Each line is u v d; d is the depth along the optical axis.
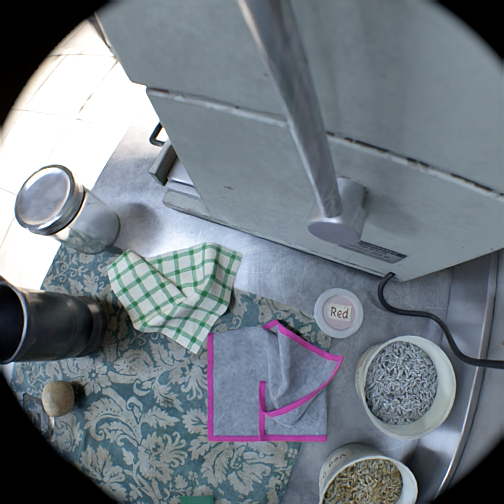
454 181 0.144
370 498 0.255
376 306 0.367
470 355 0.288
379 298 0.353
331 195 0.144
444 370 0.290
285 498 0.296
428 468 0.271
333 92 0.118
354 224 0.168
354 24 0.085
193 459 0.307
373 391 0.293
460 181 0.143
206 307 0.339
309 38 0.096
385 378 0.291
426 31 0.078
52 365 0.333
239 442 0.315
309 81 0.085
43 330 0.235
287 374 0.312
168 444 0.312
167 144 0.354
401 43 0.086
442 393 0.288
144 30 0.112
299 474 0.306
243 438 0.315
